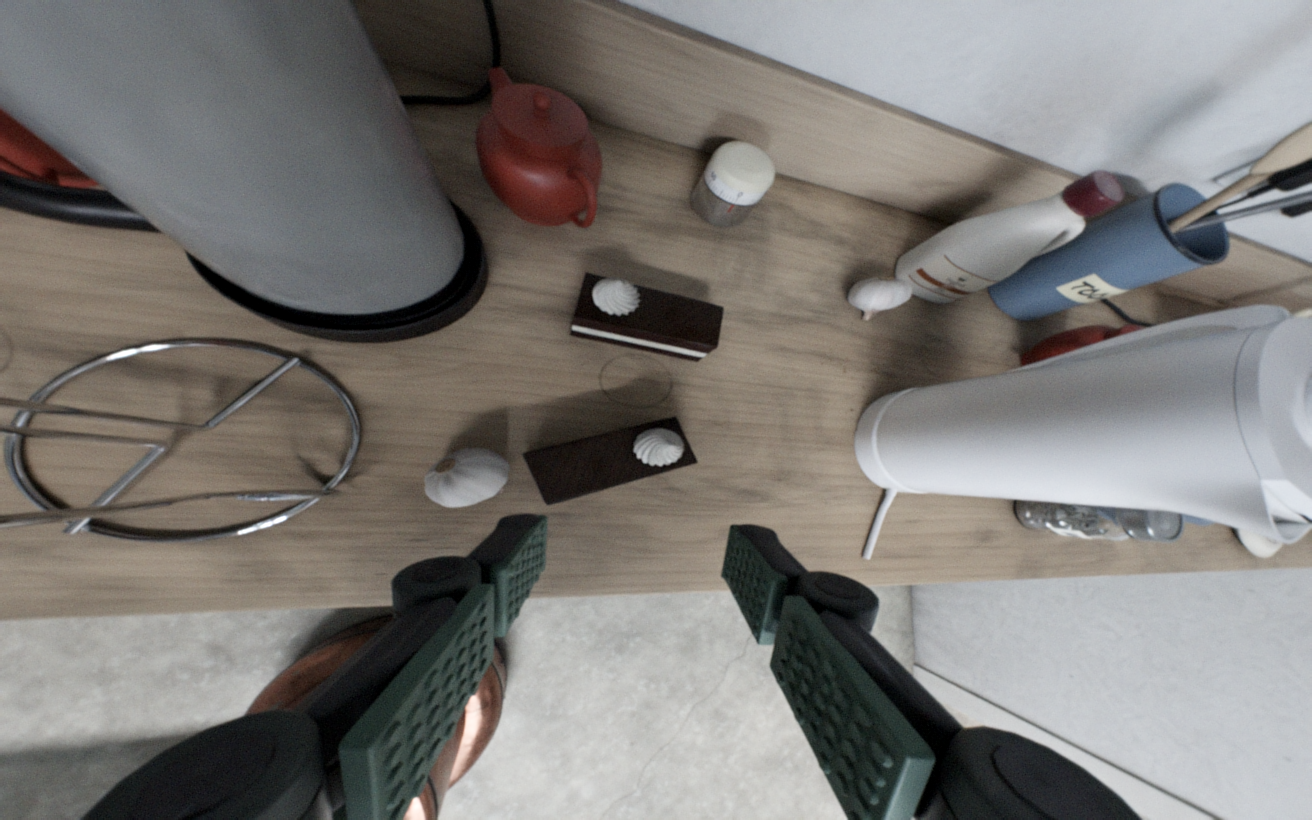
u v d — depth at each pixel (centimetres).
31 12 9.5
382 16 28.2
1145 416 19.4
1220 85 31.6
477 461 24.0
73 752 80.3
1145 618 89.3
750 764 117.9
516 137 24.5
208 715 86.8
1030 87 32.4
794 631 7.0
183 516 23.2
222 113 12.5
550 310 31.6
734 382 35.3
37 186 18.2
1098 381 22.0
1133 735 88.9
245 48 11.5
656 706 113.2
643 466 27.4
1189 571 49.0
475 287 28.1
